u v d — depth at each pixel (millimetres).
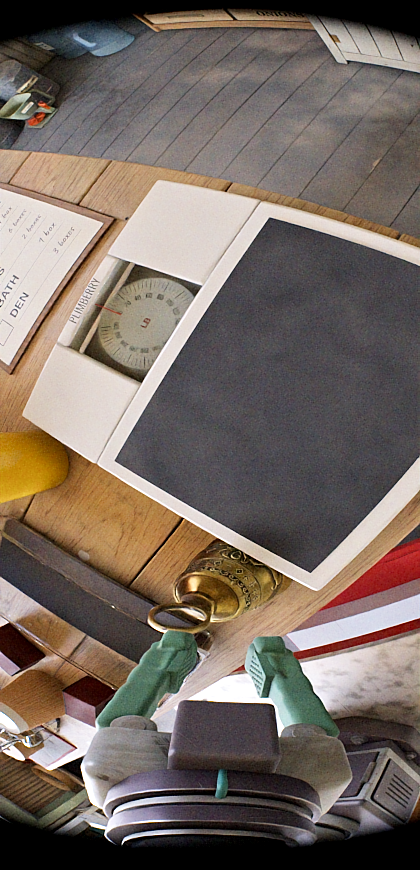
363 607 906
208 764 97
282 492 310
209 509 335
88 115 1376
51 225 423
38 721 470
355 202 1056
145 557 429
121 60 1272
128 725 140
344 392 284
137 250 333
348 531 293
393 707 517
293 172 1107
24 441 414
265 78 1058
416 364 262
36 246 434
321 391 290
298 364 293
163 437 343
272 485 312
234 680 625
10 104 1333
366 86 935
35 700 490
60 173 418
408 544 943
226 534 333
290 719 157
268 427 308
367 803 326
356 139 1006
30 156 437
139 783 92
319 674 562
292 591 370
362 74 924
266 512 316
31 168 437
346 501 292
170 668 196
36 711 475
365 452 283
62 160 416
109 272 348
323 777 99
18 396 473
